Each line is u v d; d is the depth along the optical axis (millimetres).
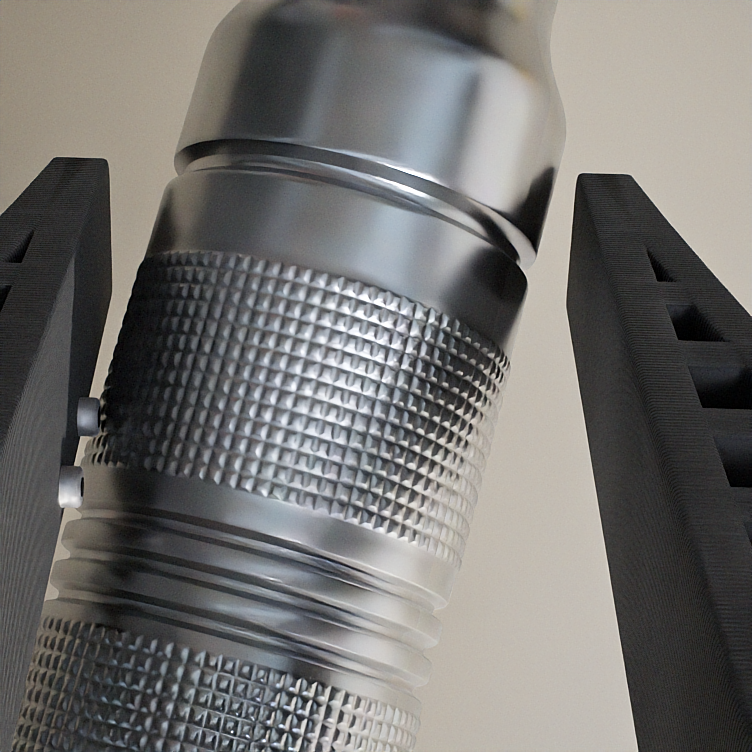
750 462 112
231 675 129
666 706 104
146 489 134
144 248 232
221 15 234
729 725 88
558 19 237
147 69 234
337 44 138
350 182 137
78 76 233
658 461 110
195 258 138
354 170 137
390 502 134
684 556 101
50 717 132
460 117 138
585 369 143
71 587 137
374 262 135
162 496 133
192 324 136
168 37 234
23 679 116
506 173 141
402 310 135
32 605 118
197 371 135
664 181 236
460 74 139
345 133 137
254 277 135
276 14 141
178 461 133
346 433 133
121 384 139
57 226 137
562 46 236
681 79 237
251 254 136
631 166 236
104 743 129
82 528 137
